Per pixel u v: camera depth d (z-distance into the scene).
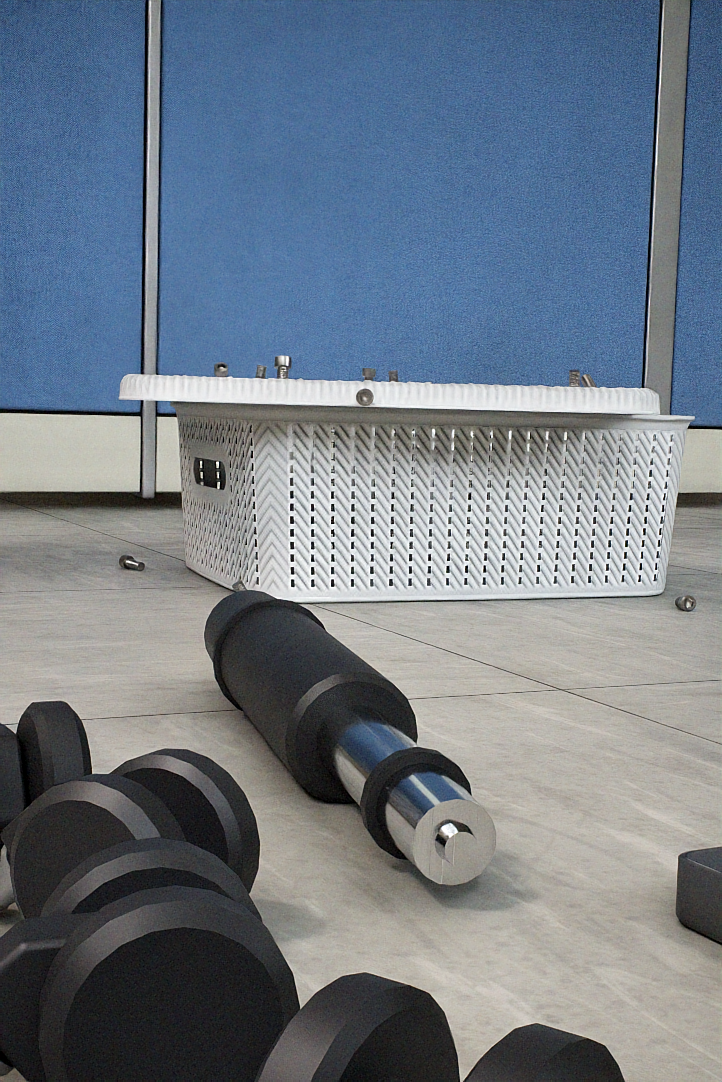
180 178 1.954
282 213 2.016
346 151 2.045
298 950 0.400
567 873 0.473
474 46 2.110
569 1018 0.360
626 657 0.892
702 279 2.307
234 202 1.987
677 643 0.952
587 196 2.209
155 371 1.963
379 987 0.246
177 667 0.817
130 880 0.315
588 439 1.149
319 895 0.445
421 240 2.105
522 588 1.145
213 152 1.969
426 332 2.122
